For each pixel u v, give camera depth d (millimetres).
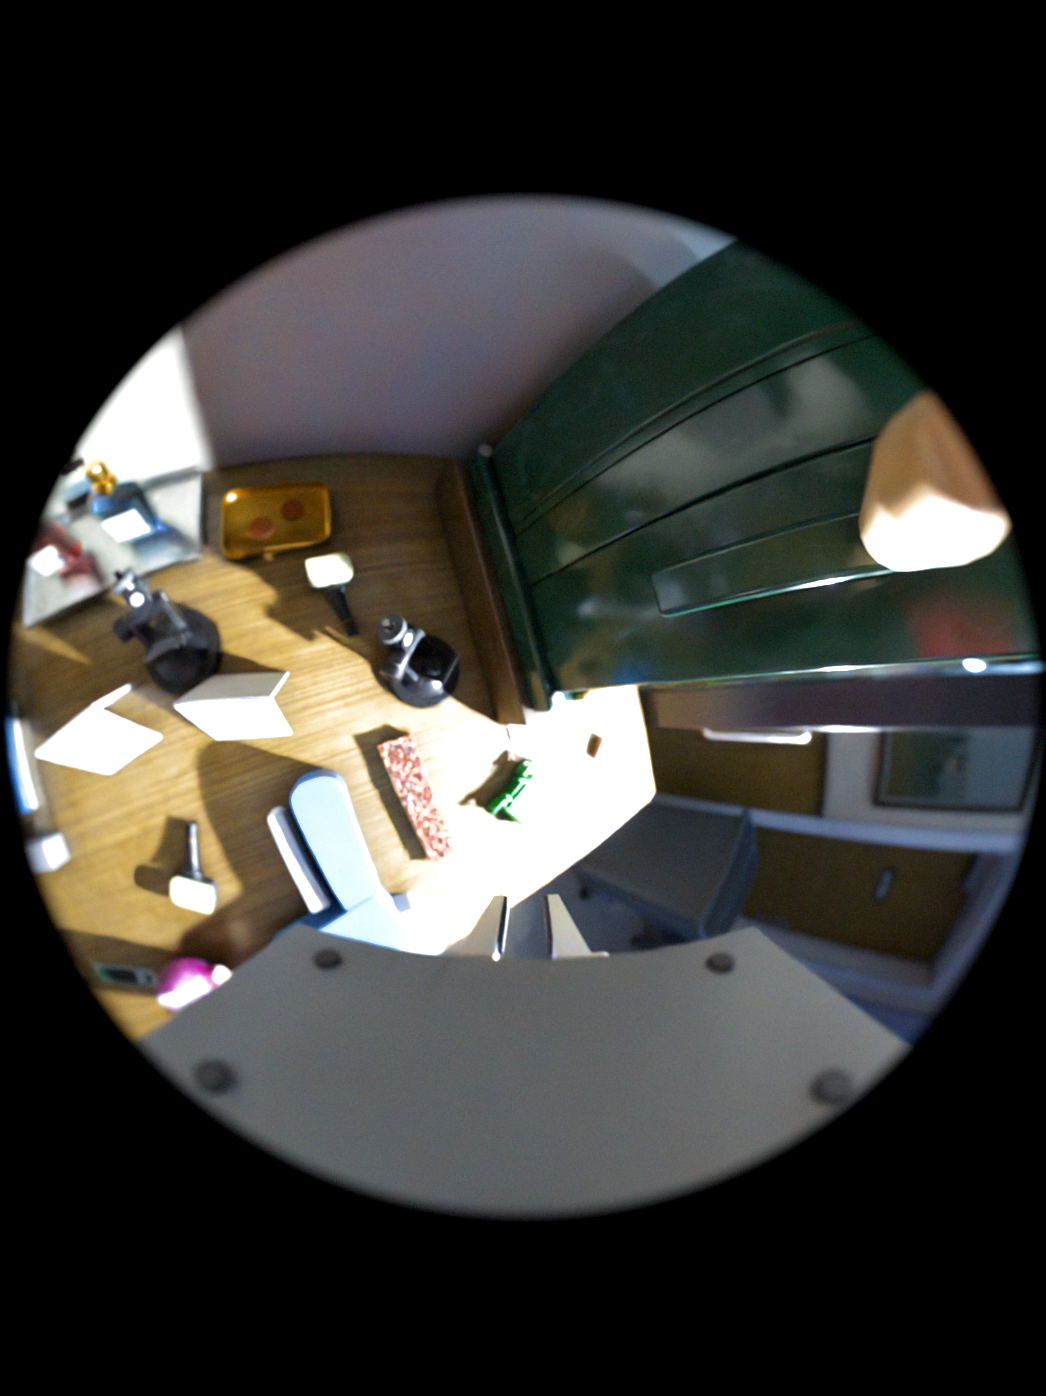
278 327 66
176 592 146
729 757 1256
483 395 202
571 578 205
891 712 194
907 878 645
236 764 181
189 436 101
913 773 579
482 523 248
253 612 189
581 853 389
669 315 72
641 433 124
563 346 153
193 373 58
